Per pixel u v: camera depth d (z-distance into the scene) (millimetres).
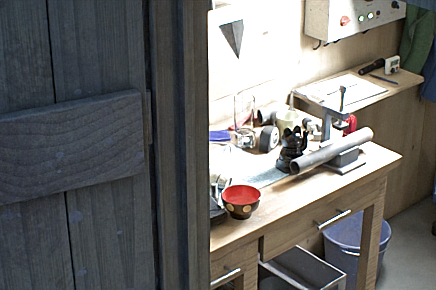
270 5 3031
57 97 1055
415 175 4183
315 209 2643
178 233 1275
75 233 1152
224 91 3028
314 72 3356
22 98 1033
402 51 3639
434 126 4143
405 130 3970
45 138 1047
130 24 1057
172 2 1108
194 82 1186
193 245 1287
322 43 3327
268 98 3224
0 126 1013
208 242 1329
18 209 1096
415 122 4007
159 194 1220
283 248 2601
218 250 2357
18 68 1014
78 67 1050
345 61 3468
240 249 2458
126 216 1178
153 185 1219
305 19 3196
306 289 3186
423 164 4200
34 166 1057
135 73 1090
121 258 1205
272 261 3434
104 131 1081
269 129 2854
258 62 3094
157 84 1141
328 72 3417
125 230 1188
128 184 1157
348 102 3177
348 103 3172
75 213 1138
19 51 1006
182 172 1229
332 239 3737
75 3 1012
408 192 4195
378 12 3276
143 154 1123
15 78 1018
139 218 1190
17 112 1031
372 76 3411
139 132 1106
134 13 1053
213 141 2933
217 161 2790
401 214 4196
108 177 1113
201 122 1224
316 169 2758
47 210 1116
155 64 1126
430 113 4073
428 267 3783
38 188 1072
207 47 1179
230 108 3102
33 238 1125
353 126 2887
